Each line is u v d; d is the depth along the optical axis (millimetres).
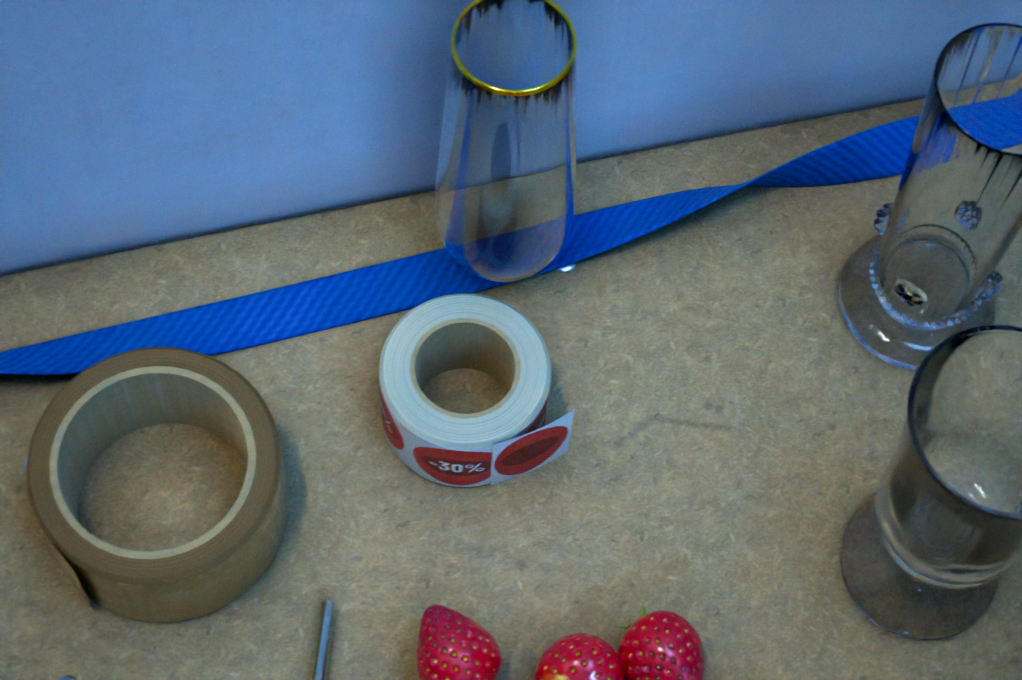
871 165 858
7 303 819
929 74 875
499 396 806
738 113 866
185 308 821
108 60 719
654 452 796
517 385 762
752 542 778
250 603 760
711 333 823
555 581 768
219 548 719
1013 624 764
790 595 768
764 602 766
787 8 800
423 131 817
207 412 777
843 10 811
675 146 867
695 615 763
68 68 717
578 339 820
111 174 787
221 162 800
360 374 809
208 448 791
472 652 717
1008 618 766
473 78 697
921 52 856
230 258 833
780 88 855
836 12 811
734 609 765
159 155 784
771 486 790
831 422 805
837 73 855
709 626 761
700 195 845
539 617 761
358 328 819
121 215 816
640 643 724
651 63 812
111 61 720
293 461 789
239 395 749
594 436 799
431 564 770
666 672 720
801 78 852
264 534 739
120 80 732
